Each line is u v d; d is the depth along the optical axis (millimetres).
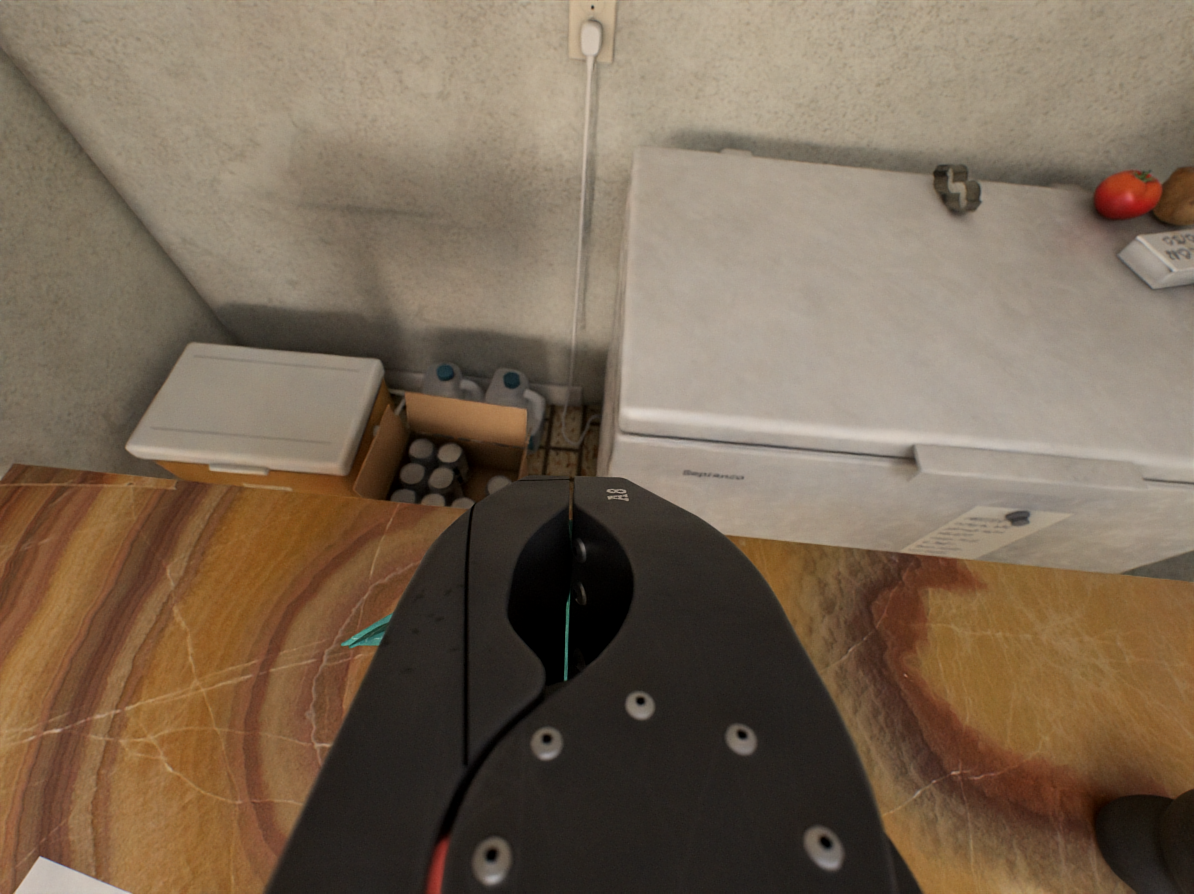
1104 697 432
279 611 422
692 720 62
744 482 687
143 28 799
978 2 710
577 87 833
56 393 966
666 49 780
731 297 659
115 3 773
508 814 51
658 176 782
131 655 399
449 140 920
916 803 384
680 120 867
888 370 614
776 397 582
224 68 841
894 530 794
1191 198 756
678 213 740
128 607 416
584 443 1532
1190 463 580
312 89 860
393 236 1105
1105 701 430
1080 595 476
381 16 767
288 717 385
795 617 448
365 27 780
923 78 792
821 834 50
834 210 769
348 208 1053
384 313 1310
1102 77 777
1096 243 771
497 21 763
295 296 1277
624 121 874
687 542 98
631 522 106
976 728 413
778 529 820
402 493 1142
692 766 57
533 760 57
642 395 571
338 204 1046
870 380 604
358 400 1135
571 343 1364
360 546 454
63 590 419
